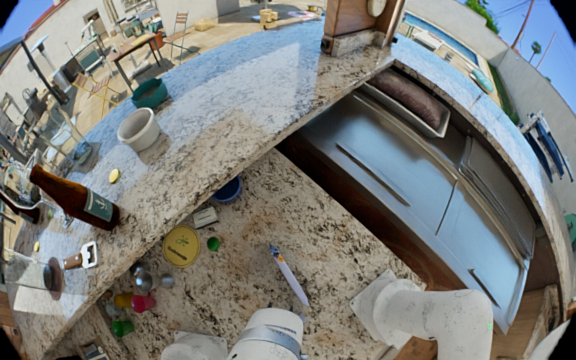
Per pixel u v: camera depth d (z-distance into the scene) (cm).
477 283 29.5
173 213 25.9
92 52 170.2
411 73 51.2
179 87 40.7
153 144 32.1
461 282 31.2
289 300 34.7
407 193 44.3
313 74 42.5
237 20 341.9
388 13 43.7
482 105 45.4
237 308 33.5
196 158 30.5
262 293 35.3
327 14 38.2
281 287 36.0
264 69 43.3
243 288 35.7
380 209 44.1
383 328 25.2
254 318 20.0
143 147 30.8
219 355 25.9
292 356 13.5
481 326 8.4
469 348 7.9
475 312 9.9
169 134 33.2
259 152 32.8
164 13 266.8
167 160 30.3
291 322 19.3
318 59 46.5
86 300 16.9
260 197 45.5
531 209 33.2
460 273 31.9
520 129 80.5
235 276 36.8
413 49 59.8
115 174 28.1
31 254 16.4
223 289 35.3
